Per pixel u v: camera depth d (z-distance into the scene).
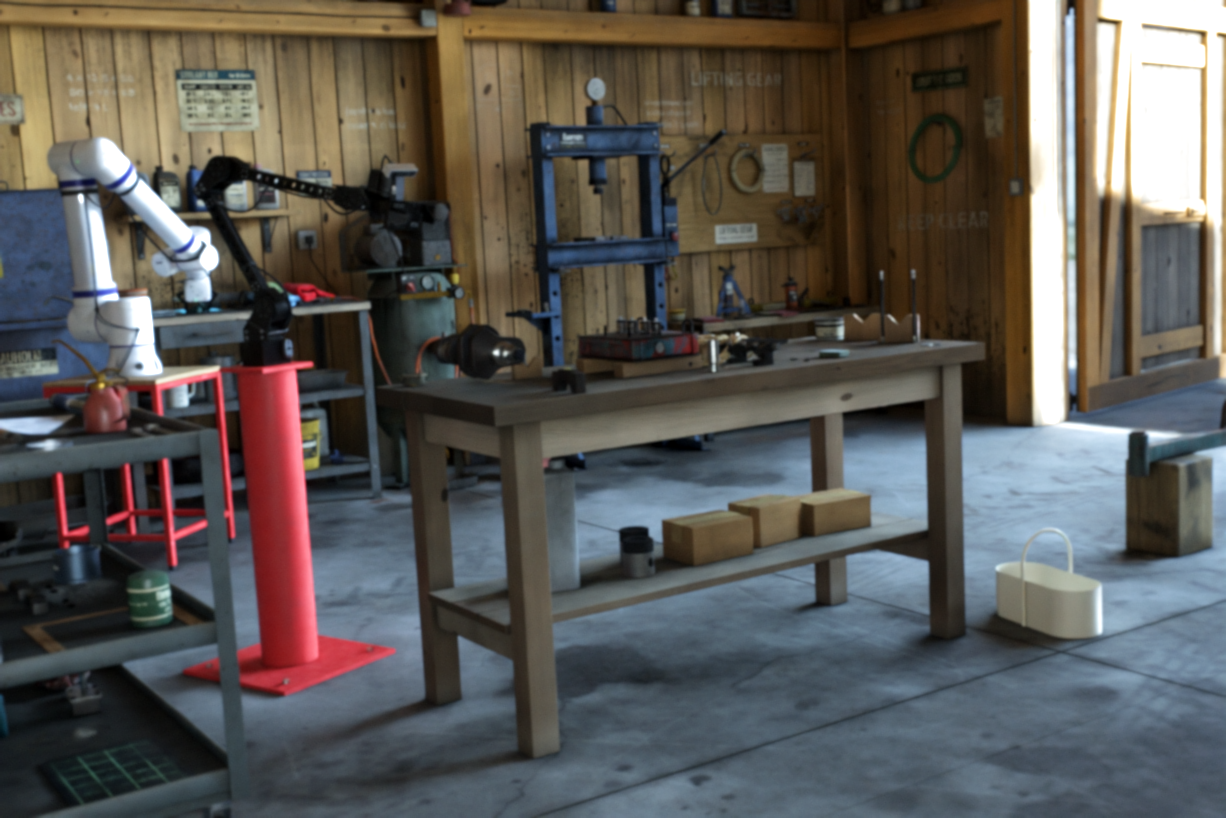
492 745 3.262
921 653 3.773
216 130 6.428
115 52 6.161
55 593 2.947
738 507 3.824
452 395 3.231
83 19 5.948
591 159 7.037
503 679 3.733
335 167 6.761
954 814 2.768
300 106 6.638
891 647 3.837
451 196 6.954
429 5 6.813
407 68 6.922
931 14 7.736
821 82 8.389
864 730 3.237
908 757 3.066
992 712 3.311
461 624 3.421
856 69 8.346
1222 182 8.707
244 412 3.823
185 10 6.177
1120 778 2.900
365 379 6.301
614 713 3.432
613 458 7.131
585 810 2.875
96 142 5.175
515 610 3.153
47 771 2.710
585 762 3.130
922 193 8.126
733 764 3.076
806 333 8.486
